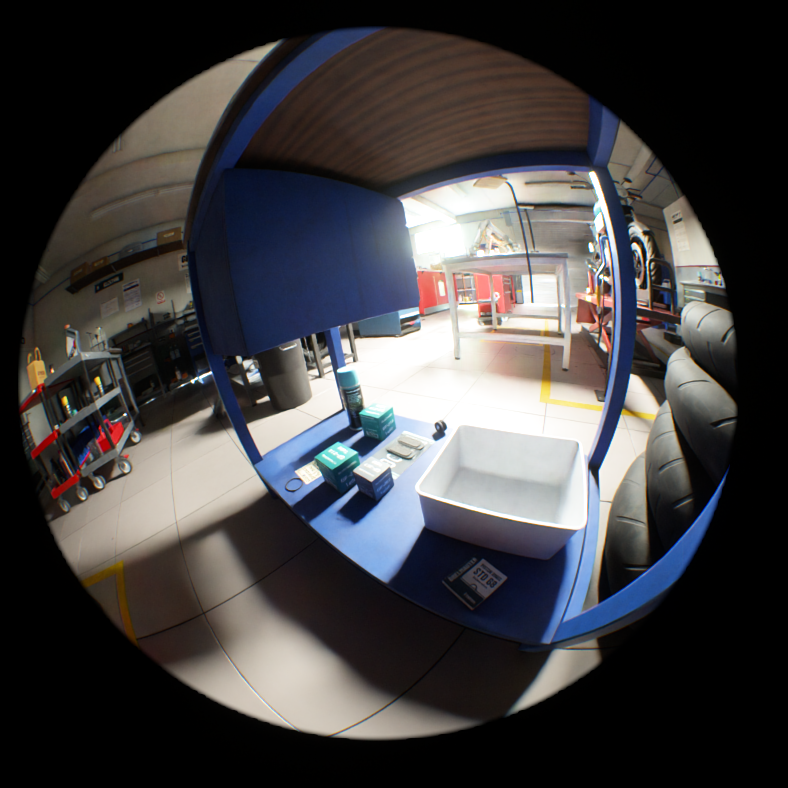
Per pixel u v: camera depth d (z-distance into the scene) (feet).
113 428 3.077
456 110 0.429
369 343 9.716
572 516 0.691
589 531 0.714
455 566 0.874
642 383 2.470
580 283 14.363
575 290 15.040
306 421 3.940
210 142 0.379
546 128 0.340
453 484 1.443
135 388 7.757
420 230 23.352
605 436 1.020
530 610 0.476
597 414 2.328
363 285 1.313
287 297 0.964
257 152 0.595
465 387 4.156
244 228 0.720
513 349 5.871
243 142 0.407
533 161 0.664
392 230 1.440
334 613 0.993
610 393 0.954
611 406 0.951
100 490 1.709
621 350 0.814
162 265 7.799
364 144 0.763
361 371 6.156
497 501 1.199
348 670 0.523
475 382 4.282
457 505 0.880
